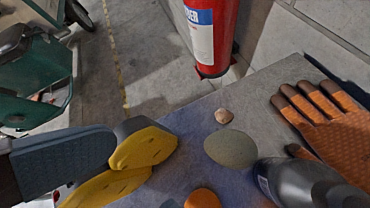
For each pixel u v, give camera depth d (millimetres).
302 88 219
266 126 221
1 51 979
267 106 233
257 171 181
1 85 1196
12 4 1073
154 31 1756
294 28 264
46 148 68
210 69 492
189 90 1270
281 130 214
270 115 226
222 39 367
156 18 1858
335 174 110
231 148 169
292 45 285
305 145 198
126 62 1656
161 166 239
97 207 149
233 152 167
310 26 235
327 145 175
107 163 142
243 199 192
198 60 481
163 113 1244
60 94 1273
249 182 198
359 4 171
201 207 163
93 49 1952
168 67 1450
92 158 94
